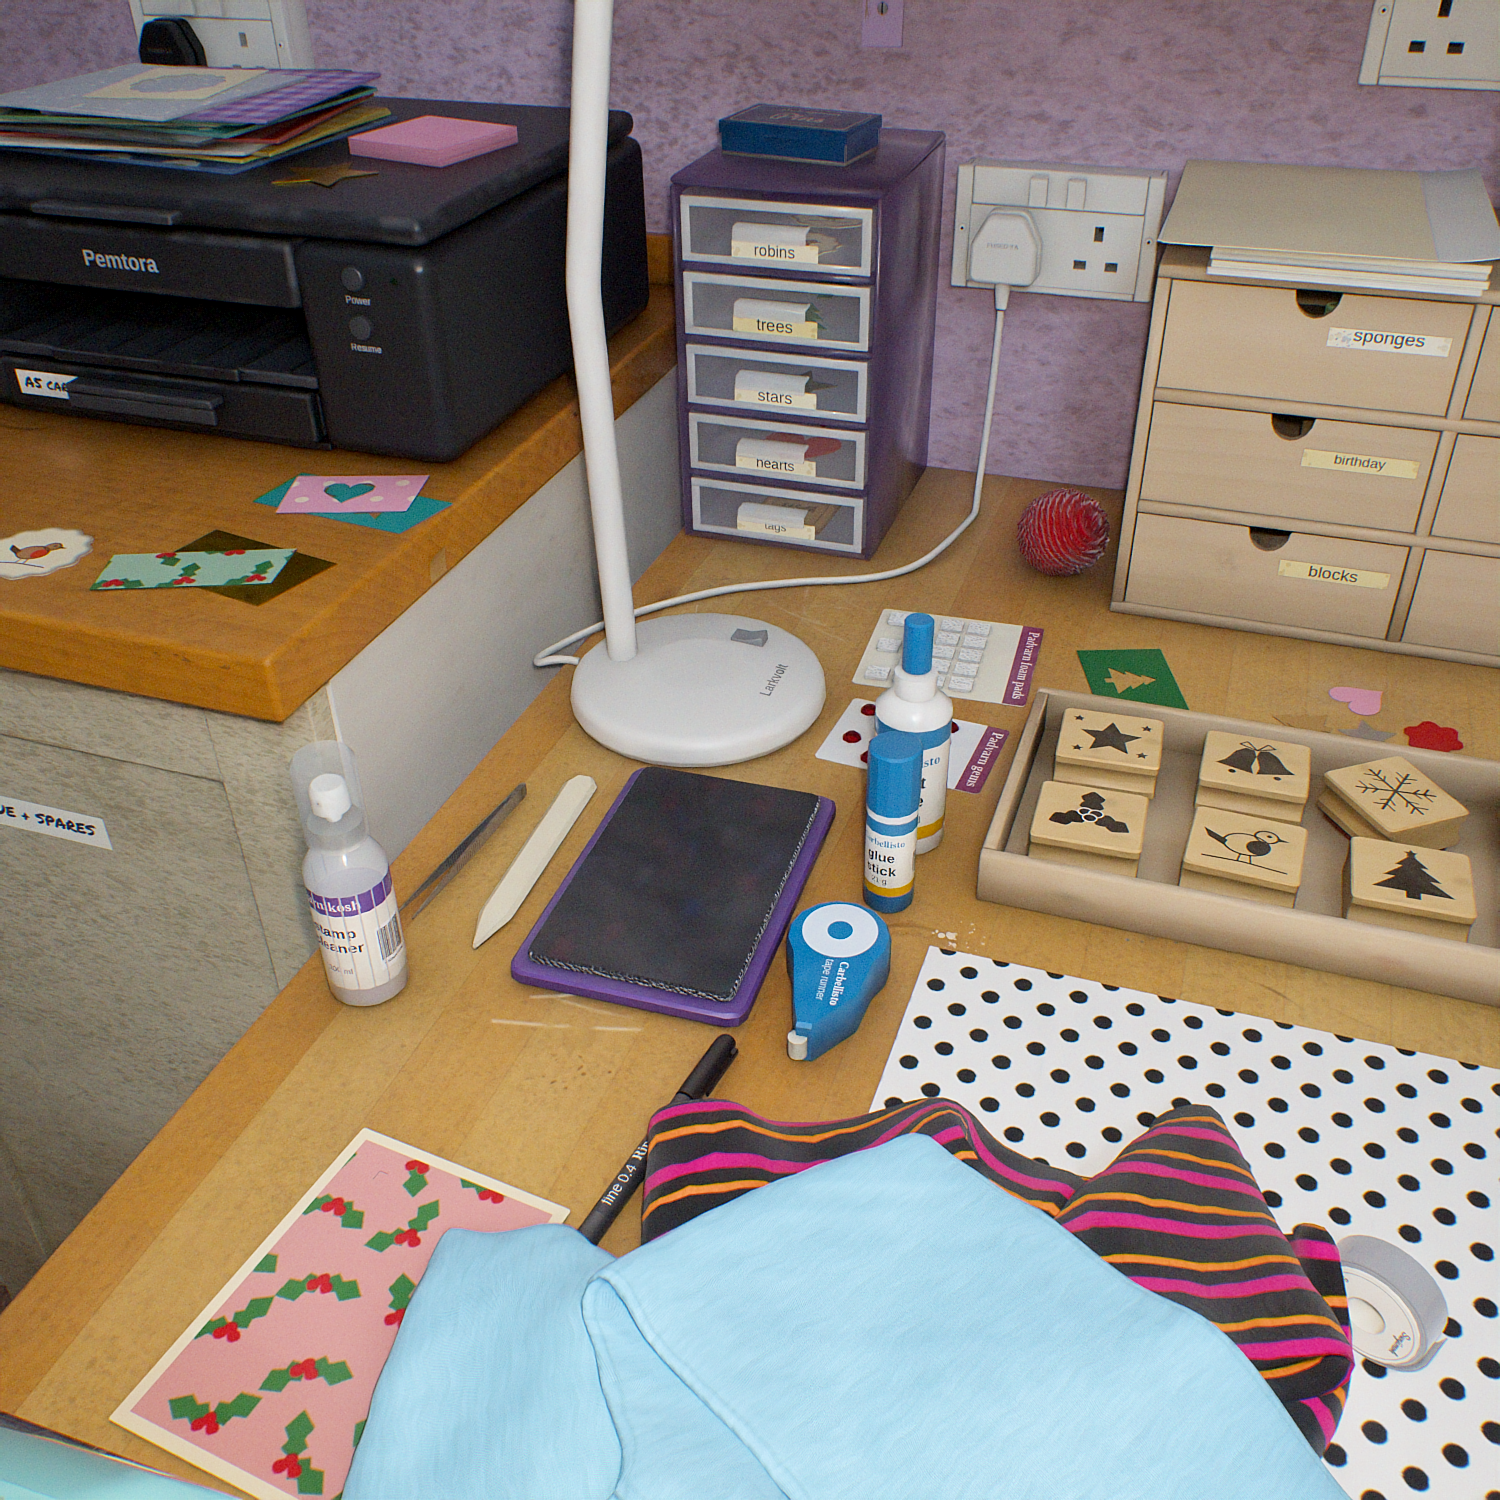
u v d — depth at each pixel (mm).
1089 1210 548
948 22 1028
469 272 859
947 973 709
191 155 921
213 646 723
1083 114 1031
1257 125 999
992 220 1033
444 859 790
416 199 841
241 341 939
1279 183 949
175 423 934
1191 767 842
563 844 800
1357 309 848
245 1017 954
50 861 931
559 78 1142
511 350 924
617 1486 448
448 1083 658
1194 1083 649
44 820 909
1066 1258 517
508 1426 487
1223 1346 477
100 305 1002
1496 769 796
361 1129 637
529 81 1151
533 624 997
